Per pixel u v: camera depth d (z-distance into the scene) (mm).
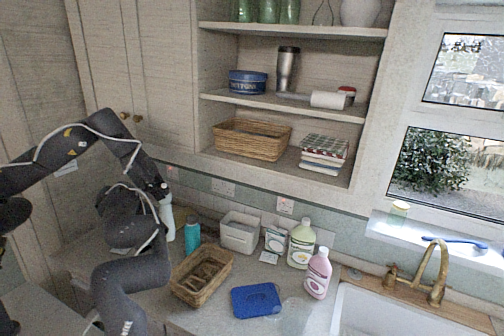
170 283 1017
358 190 1125
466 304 1094
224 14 952
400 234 1153
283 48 905
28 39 960
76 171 1244
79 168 1255
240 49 1092
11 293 1098
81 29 1025
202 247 1192
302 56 1002
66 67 1099
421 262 1064
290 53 906
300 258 1197
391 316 1121
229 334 925
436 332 1061
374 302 1132
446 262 865
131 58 976
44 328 978
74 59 1121
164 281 631
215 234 1395
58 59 1065
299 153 1072
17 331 952
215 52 955
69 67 1110
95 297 538
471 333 1004
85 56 1069
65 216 1246
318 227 1268
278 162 971
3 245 872
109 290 540
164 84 967
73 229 1299
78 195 1282
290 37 995
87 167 1291
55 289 1511
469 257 1047
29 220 1302
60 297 1538
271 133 1111
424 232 1179
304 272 1209
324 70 988
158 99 1004
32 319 1005
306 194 1236
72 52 1107
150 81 988
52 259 1189
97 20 986
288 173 890
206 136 1030
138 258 625
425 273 1137
